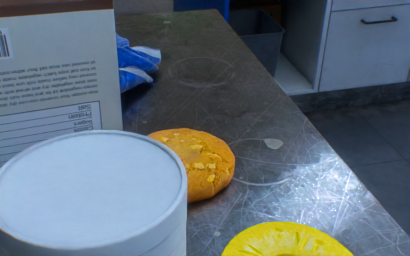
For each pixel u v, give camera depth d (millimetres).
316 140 517
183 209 278
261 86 610
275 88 607
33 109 416
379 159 2073
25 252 249
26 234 251
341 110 2385
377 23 2160
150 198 273
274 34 2101
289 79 2326
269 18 2250
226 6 1954
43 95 413
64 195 274
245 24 2346
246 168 476
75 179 285
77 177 287
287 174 470
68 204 268
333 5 2067
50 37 394
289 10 2417
